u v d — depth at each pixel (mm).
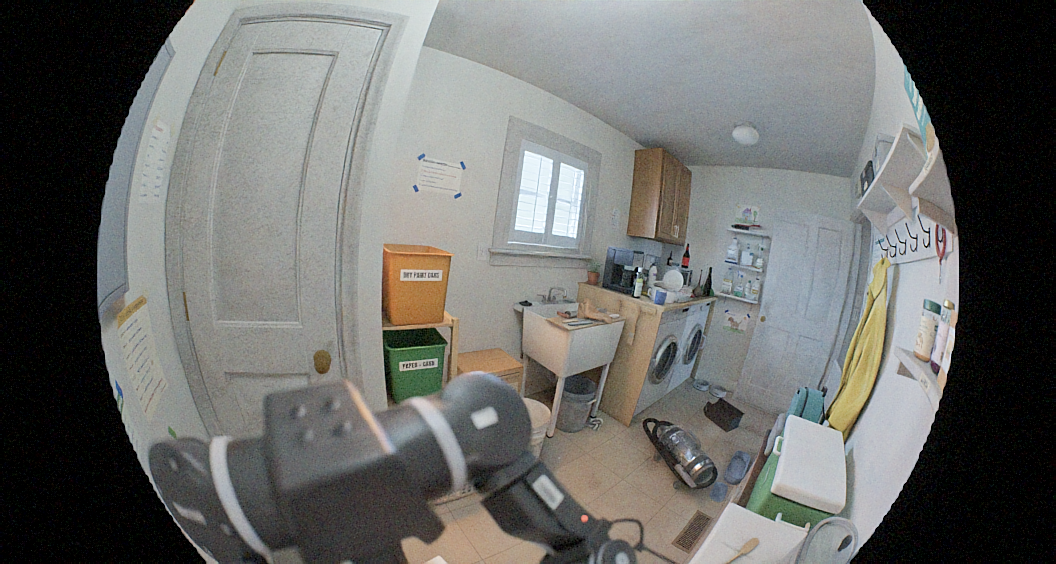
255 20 290
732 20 645
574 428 1854
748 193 2356
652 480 1351
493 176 1792
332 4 439
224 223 464
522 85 1754
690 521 962
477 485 232
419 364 1286
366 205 733
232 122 403
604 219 2519
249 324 555
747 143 1553
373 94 645
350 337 756
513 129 1785
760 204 2252
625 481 1363
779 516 364
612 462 1546
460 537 899
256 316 572
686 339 2422
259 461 98
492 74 1604
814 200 1728
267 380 602
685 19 779
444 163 1579
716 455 1502
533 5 924
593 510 1142
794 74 742
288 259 621
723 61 970
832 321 1496
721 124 1688
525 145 1889
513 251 1943
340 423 147
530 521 191
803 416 747
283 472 90
